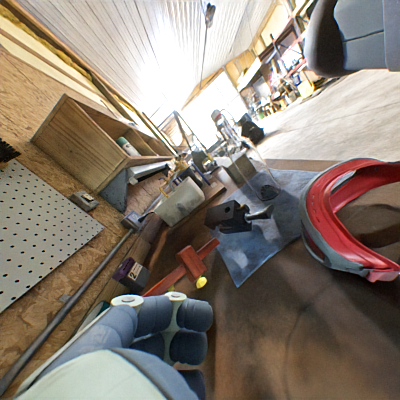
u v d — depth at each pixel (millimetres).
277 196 313
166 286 239
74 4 2102
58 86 1109
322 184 167
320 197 156
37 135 559
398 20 70
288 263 190
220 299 219
